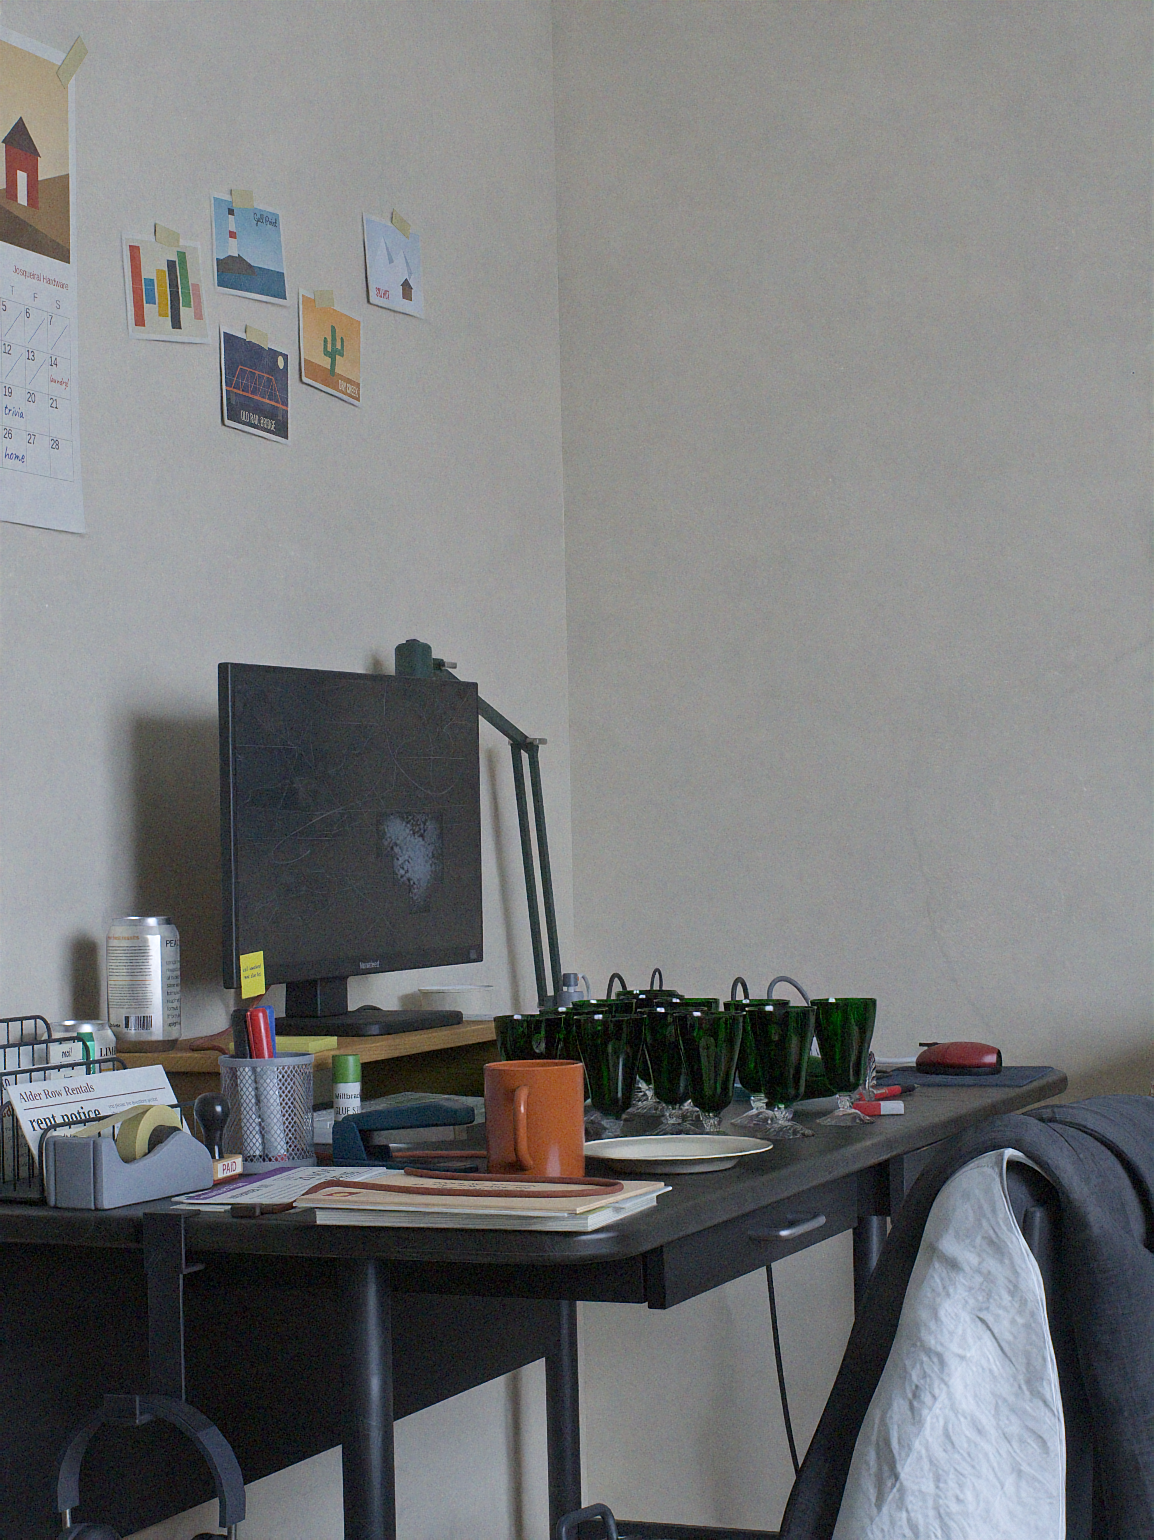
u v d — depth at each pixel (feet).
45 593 8.809
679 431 12.266
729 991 12.145
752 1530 11.124
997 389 11.718
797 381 12.059
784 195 12.091
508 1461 11.651
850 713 11.949
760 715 12.106
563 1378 11.379
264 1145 8.198
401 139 11.146
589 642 12.418
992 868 11.702
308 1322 9.515
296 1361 9.432
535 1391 11.914
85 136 9.091
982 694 11.728
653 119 12.330
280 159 10.254
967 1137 6.152
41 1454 8.077
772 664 12.087
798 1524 6.164
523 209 12.187
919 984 11.818
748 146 12.157
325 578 10.467
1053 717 11.610
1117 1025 11.492
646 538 12.319
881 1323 6.201
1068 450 11.599
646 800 12.305
